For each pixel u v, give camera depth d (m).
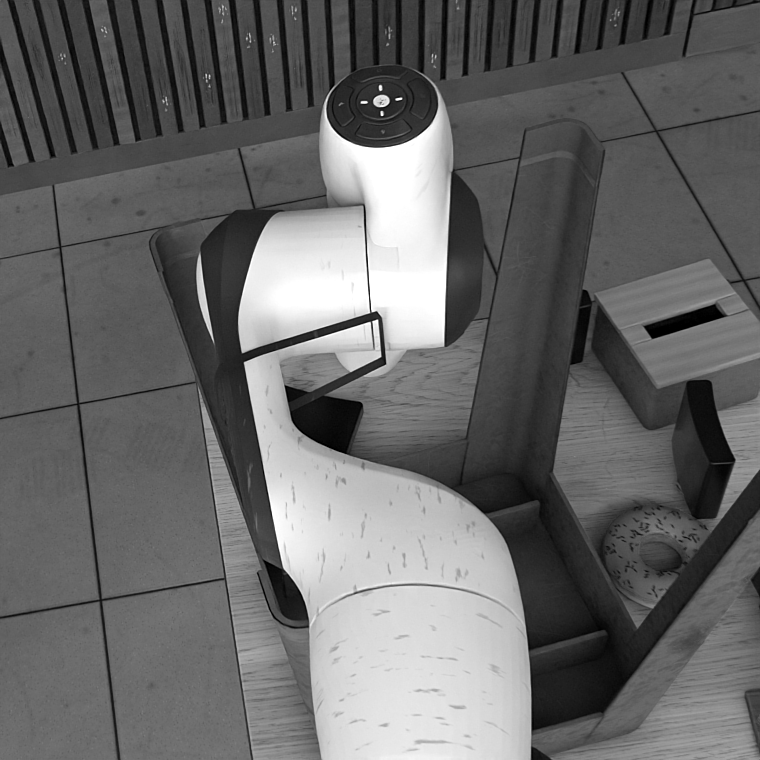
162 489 2.275
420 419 1.429
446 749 0.604
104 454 2.345
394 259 0.824
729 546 0.874
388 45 2.616
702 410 1.244
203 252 0.873
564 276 1.143
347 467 0.723
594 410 1.397
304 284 0.836
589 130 1.048
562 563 1.279
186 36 2.575
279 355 0.860
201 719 1.997
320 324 0.843
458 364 1.467
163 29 2.558
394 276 0.823
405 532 0.676
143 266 2.623
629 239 2.447
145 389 2.422
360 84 0.846
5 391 2.479
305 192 2.674
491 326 1.204
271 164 2.744
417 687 0.621
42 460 2.360
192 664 2.057
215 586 2.137
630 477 1.339
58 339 2.539
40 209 2.781
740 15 2.642
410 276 0.820
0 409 2.453
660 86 2.689
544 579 1.272
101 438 2.369
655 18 2.629
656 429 1.369
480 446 1.318
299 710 1.244
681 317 1.448
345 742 0.629
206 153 2.796
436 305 0.821
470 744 0.606
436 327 0.830
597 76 2.737
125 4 2.487
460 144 2.684
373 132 0.823
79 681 2.072
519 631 0.660
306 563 0.708
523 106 2.722
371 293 0.827
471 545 0.672
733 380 1.333
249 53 2.599
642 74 2.720
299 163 2.731
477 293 0.833
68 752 2.001
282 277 0.839
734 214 2.441
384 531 0.680
